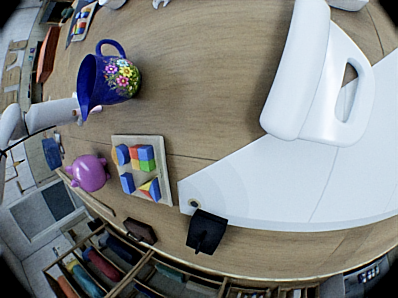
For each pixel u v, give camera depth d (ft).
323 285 2.398
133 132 1.052
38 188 4.933
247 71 0.649
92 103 0.618
